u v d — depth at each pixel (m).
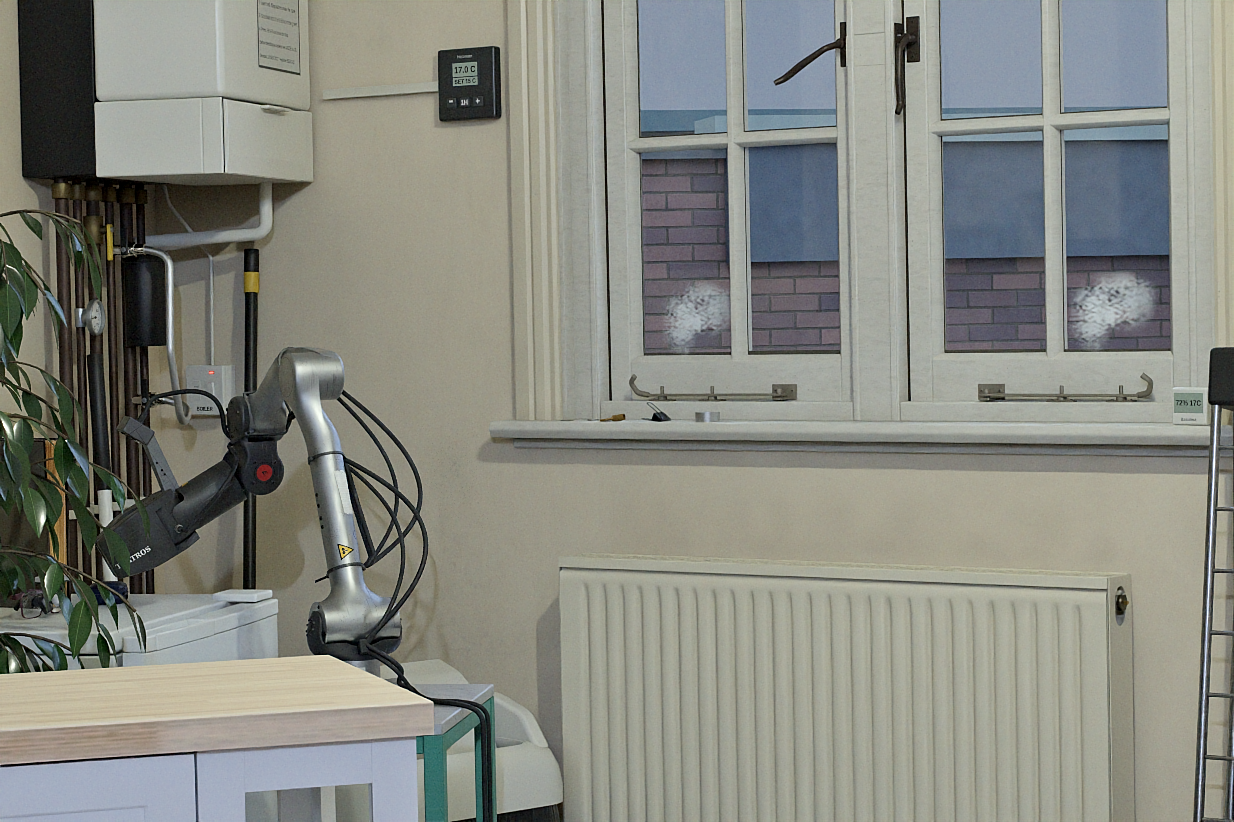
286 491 5.065
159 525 4.122
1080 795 4.139
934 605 4.248
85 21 4.647
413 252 4.890
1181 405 4.102
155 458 4.164
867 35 4.423
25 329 4.692
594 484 4.704
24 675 2.921
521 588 4.793
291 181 4.950
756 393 4.581
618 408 4.704
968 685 4.227
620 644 4.564
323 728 2.635
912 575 4.266
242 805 2.627
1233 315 4.073
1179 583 4.150
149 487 5.023
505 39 4.767
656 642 4.526
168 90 4.614
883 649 4.300
